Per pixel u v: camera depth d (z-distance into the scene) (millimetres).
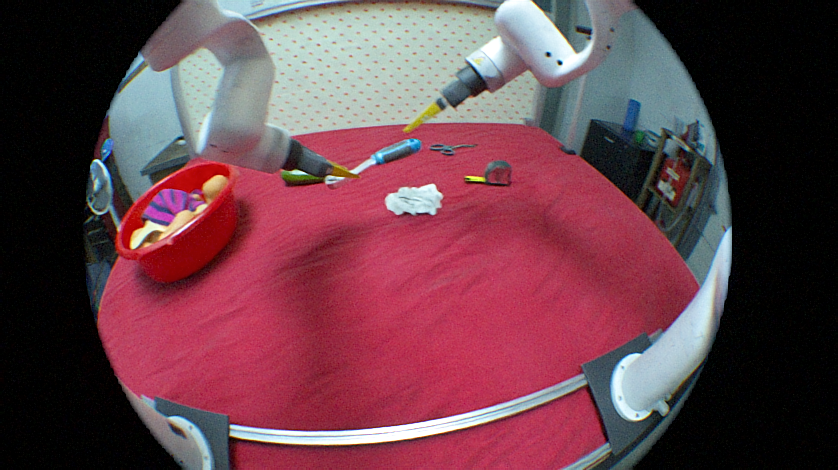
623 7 131
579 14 1272
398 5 815
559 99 1777
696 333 150
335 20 818
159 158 1134
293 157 391
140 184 1637
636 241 572
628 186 1580
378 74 1002
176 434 169
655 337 342
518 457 257
